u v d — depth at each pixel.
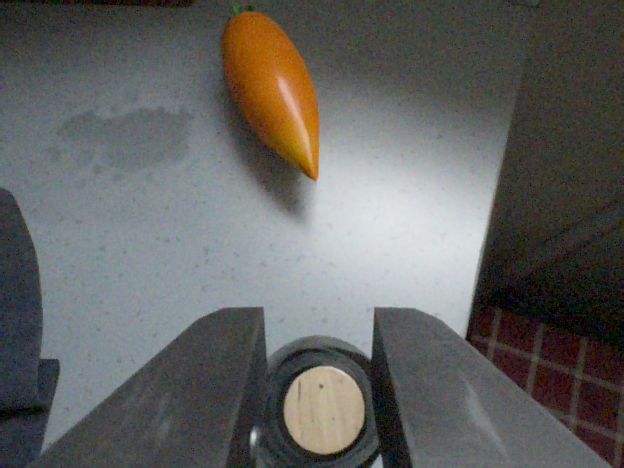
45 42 0.246
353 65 0.244
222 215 0.202
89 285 0.187
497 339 0.418
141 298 0.185
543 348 0.415
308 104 0.185
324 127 0.225
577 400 0.399
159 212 0.202
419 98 0.235
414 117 0.229
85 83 0.234
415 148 0.221
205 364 0.078
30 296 0.183
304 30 0.255
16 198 0.204
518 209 0.478
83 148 0.216
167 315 0.182
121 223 0.199
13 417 0.163
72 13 0.257
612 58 0.285
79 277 0.188
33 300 0.182
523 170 0.417
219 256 0.194
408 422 0.065
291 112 0.180
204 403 0.069
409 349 0.082
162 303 0.184
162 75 0.238
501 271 0.398
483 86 0.240
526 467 0.057
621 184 0.386
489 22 0.261
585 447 0.061
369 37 0.254
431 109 0.232
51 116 0.224
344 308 0.185
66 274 0.188
